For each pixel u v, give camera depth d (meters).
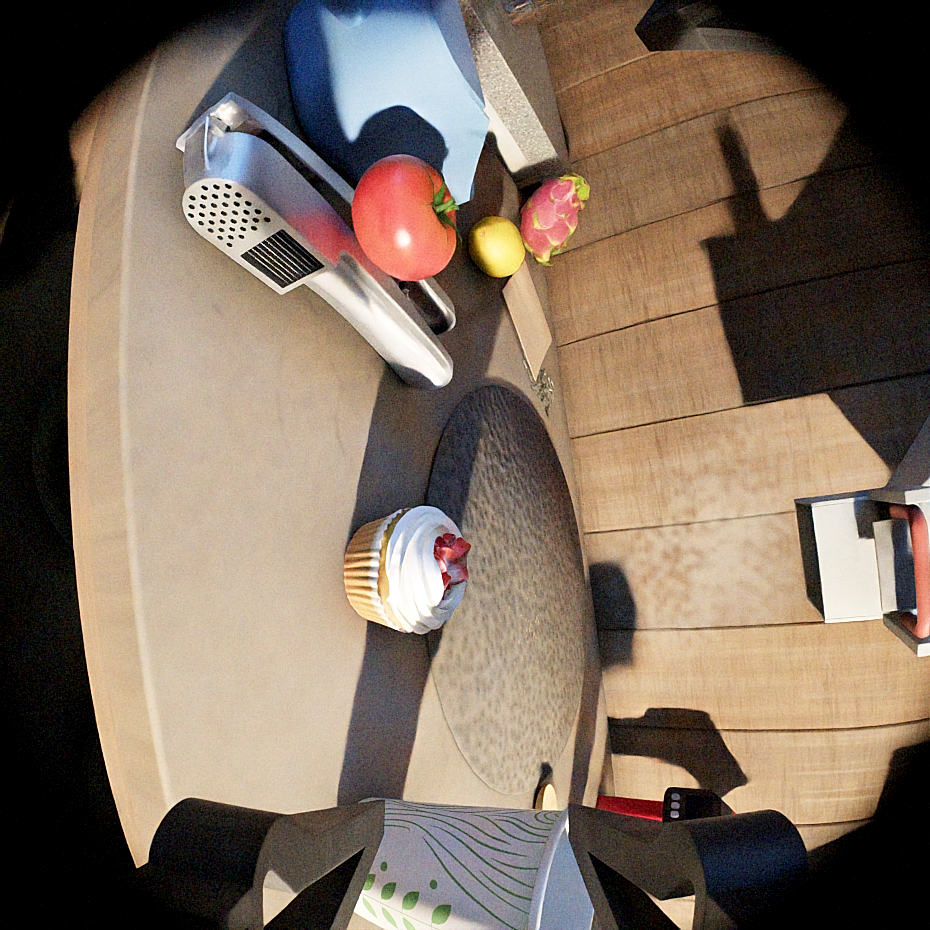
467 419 0.385
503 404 0.461
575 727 0.523
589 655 0.611
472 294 0.443
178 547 0.166
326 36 0.223
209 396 0.187
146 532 0.157
